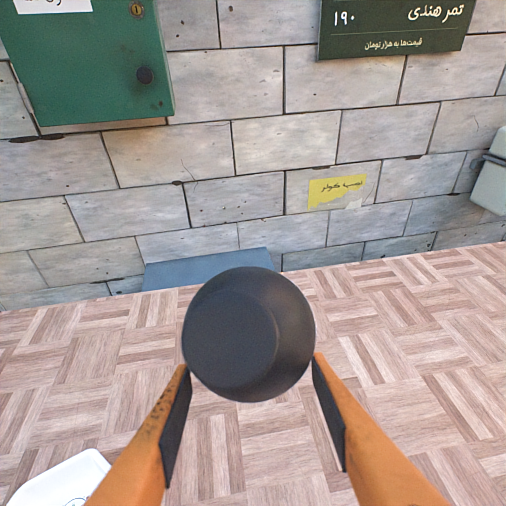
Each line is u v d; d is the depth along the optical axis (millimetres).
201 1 651
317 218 1031
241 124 808
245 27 690
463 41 781
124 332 567
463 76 847
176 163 835
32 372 504
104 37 544
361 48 746
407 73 814
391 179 996
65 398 463
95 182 823
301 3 684
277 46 727
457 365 478
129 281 1033
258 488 358
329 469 370
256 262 976
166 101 620
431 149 959
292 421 419
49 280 974
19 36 522
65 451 401
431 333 531
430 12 730
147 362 510
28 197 814
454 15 743
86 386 478
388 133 901
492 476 356
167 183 869
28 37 525
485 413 415
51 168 783
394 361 489
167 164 832
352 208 1030
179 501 351
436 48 778
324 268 697
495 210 974
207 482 365
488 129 956
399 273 670
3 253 896
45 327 587
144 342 545
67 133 750
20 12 505
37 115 592
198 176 867
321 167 922
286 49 730
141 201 879
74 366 510
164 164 831
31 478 377
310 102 810
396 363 486
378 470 67
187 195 894
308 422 417
